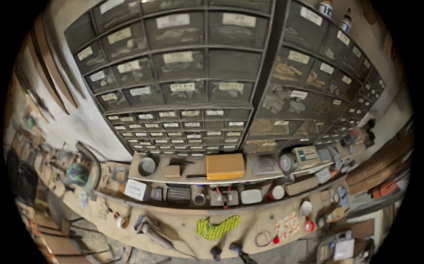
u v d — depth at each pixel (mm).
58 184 624
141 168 413
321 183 730
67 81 253
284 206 712
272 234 593
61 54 151
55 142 747
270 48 166
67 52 163
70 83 267
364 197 410
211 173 352
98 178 834
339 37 81
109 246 860
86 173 831
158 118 280
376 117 425
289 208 695
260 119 287
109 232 534
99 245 816
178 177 403
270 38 157
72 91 302
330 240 576
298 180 826
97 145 726
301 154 371
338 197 594
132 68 172
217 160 380
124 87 205
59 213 796
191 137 332
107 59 150
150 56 164
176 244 577
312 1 108
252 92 234
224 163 373
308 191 702
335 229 765
